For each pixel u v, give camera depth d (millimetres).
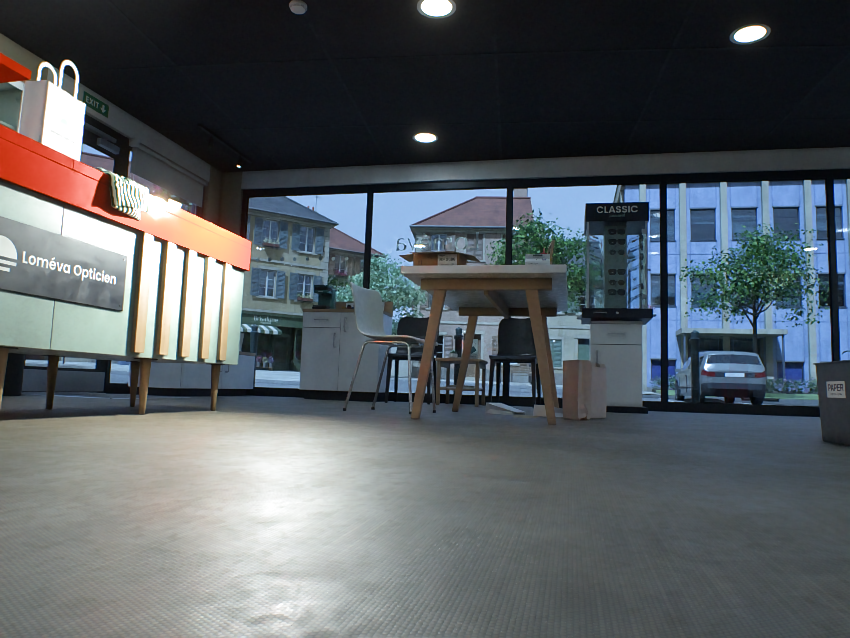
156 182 6147
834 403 2331
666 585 543
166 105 5522
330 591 500
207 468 1165
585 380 3667
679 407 5989
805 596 519
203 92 5246
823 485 1193
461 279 3250
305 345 6274
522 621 449
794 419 4846
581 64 4599
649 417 4404
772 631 439
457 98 5223
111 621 419
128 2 3993
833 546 699
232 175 7243
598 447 1892
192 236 2899
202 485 977
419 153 6497
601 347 5397
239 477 1072
